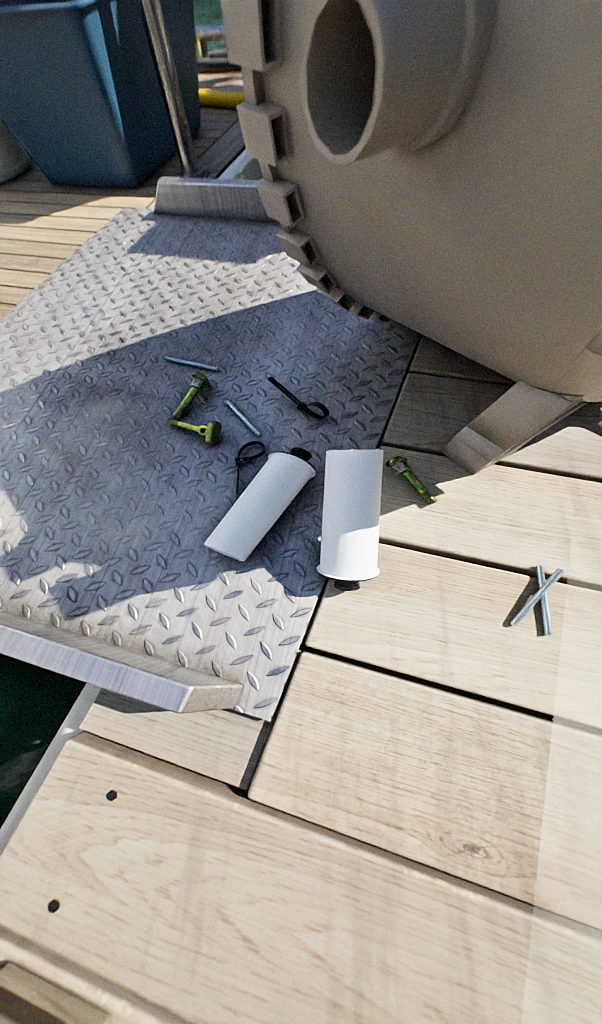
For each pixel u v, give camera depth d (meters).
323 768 0.258
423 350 0.432
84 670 0.249
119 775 0.266
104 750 0.278
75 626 0.314
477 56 0.130
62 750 0.276
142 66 0.568
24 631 0.266
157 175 0.691
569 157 0.134
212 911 0.229
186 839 0.246
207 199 0.568
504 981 0.207
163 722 0.288
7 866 0.247
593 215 0.141
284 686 0.293
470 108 0.144
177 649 0.300
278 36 0.174
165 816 0.253
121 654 0.275
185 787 0.260
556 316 0.186
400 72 0.125
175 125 0.594
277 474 0.314
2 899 0.240
